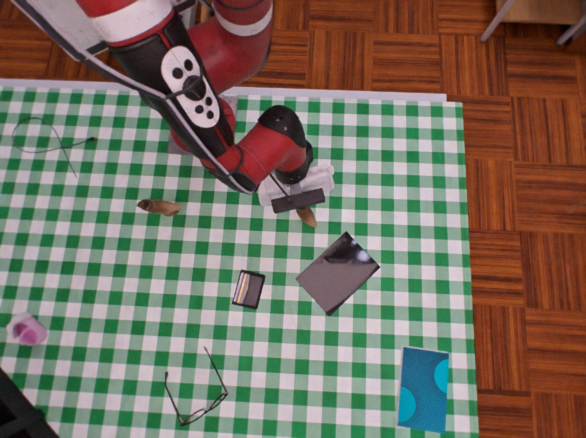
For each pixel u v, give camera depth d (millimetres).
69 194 949
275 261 901
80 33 528
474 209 1853
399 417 805
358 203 929
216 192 943
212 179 951
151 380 846
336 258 894
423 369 826
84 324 877
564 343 1706
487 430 1632
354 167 950
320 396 832
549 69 2017
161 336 867
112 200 943
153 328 872
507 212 1846
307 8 2134
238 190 569
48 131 990
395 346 852
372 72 2034
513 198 1862
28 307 888
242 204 934
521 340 1712
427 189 933
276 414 825
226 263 902
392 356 848
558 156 1906
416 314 867
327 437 813
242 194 940
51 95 1013
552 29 2071
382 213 922
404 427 815
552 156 1907
